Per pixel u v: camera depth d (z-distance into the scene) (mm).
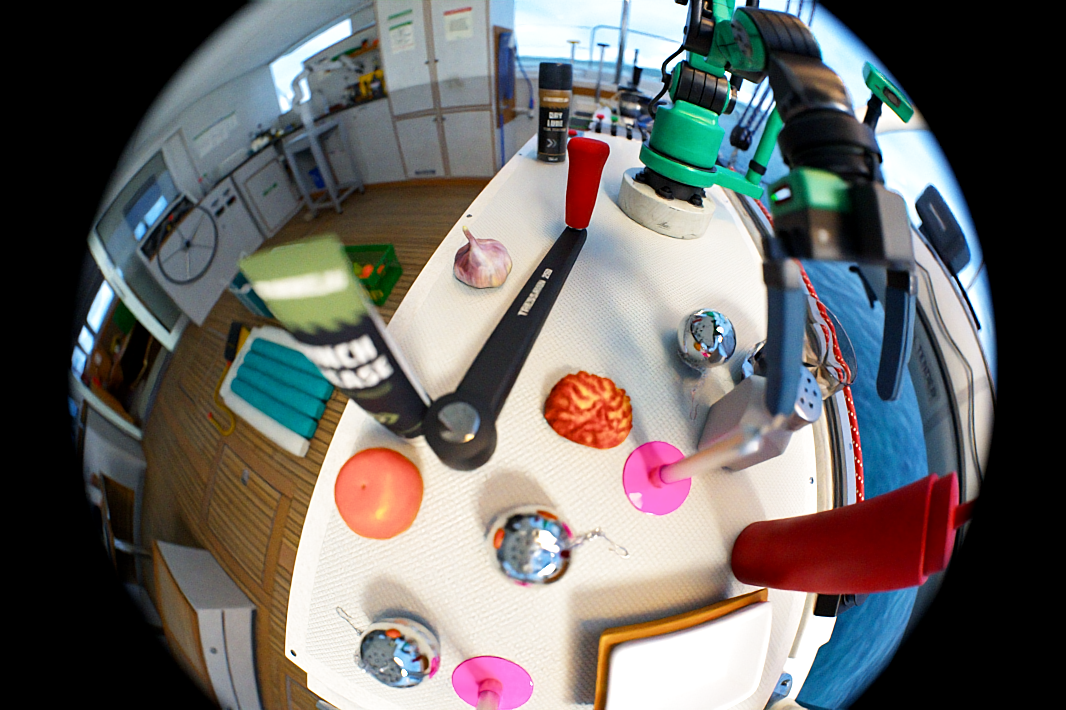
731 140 459
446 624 133
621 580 151
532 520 130
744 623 98
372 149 1743
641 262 298
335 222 1874
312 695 347
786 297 77
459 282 276
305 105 1060
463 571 154
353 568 146
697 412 211
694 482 183
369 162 1864
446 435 145
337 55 991
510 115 1690
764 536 128
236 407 953
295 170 1480
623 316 257
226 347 1174
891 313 58
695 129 211
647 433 203
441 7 663
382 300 1349
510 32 1035
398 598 139
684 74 163
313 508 165
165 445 809
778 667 79
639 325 253
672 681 89
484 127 1556
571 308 260
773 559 107
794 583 83
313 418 1010
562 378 207
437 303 262
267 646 431
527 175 409
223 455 896
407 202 1933
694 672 91
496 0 680
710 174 253
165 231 700
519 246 306
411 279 1462
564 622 137
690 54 139
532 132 1946
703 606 133
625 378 226
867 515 54
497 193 373
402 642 94
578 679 112
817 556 74
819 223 56
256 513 792
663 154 261
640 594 144
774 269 79
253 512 791
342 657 103
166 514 561
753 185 292
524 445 199
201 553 516
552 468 191
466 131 1596
